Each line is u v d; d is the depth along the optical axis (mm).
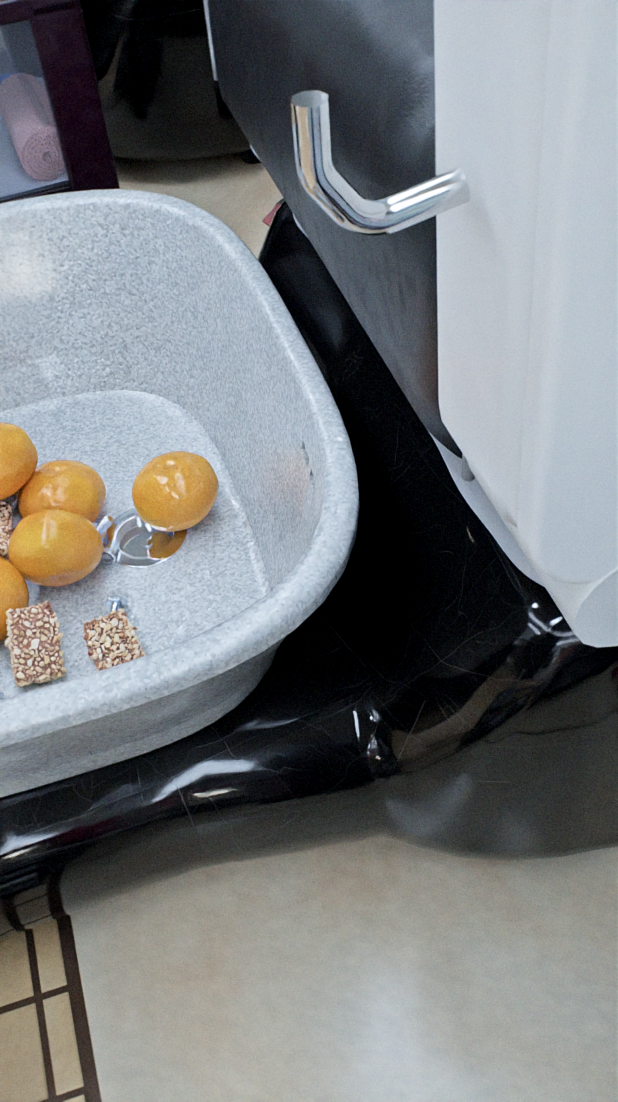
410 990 780
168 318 889
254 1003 781
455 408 342
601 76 210
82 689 528
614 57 208
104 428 907
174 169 1644
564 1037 750
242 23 680
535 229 253
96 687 528
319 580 567
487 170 261
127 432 902
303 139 244
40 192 1070
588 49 205
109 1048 767
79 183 1061
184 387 906
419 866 844
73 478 792
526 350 280
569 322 253
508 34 229
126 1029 775
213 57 821
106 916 834
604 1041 747
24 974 808
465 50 253
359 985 785
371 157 517
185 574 788
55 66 977
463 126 267
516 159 245
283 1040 762
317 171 249
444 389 347
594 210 232
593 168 225
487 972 785
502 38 232
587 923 804
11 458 765
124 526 828
